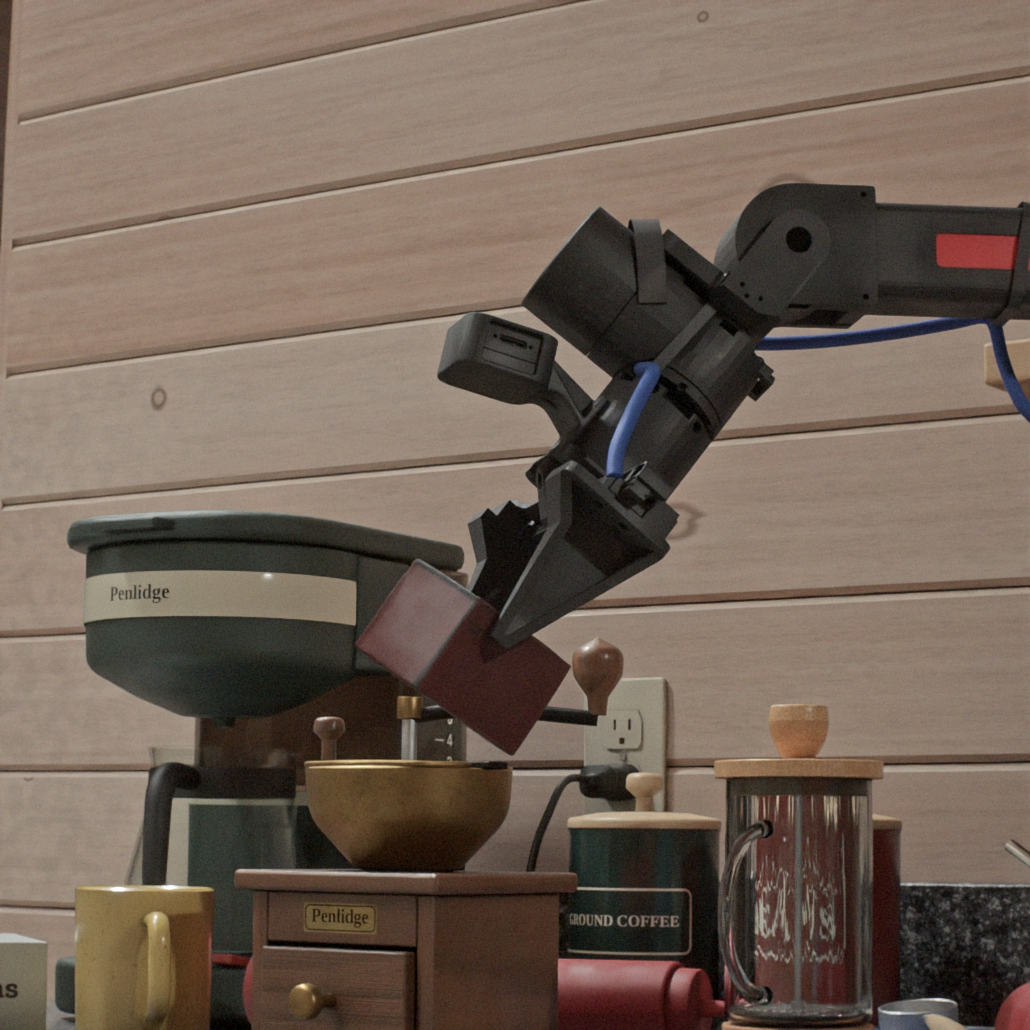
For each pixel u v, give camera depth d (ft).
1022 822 5.665
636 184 6.425
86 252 7.498
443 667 3.798
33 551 7.493
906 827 5.825
